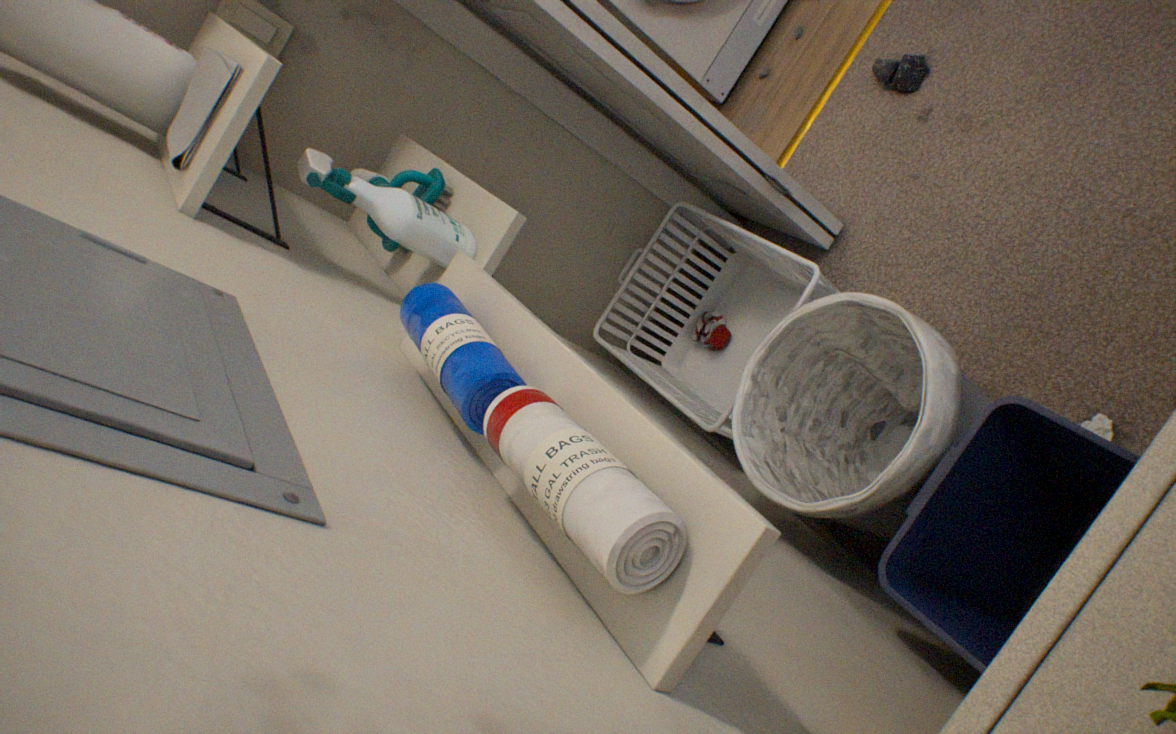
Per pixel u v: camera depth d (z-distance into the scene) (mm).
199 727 300
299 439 578
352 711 356
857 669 878
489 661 460
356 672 382
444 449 741
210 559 394
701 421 1590
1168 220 1398
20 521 341
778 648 785
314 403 656
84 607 320
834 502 1171
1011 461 1156
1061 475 1226
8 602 300
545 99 1711
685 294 1999
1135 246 1419
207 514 427
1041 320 1486
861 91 1998
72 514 365
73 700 279
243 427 521
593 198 1880
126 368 495
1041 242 1540
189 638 338
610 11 2126
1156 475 445
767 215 1894
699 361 2033
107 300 570
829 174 1970
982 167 1687
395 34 1536
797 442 1448
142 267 676
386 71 1555
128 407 458
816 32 2188
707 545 559
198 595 365
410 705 383
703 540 563
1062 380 1421
